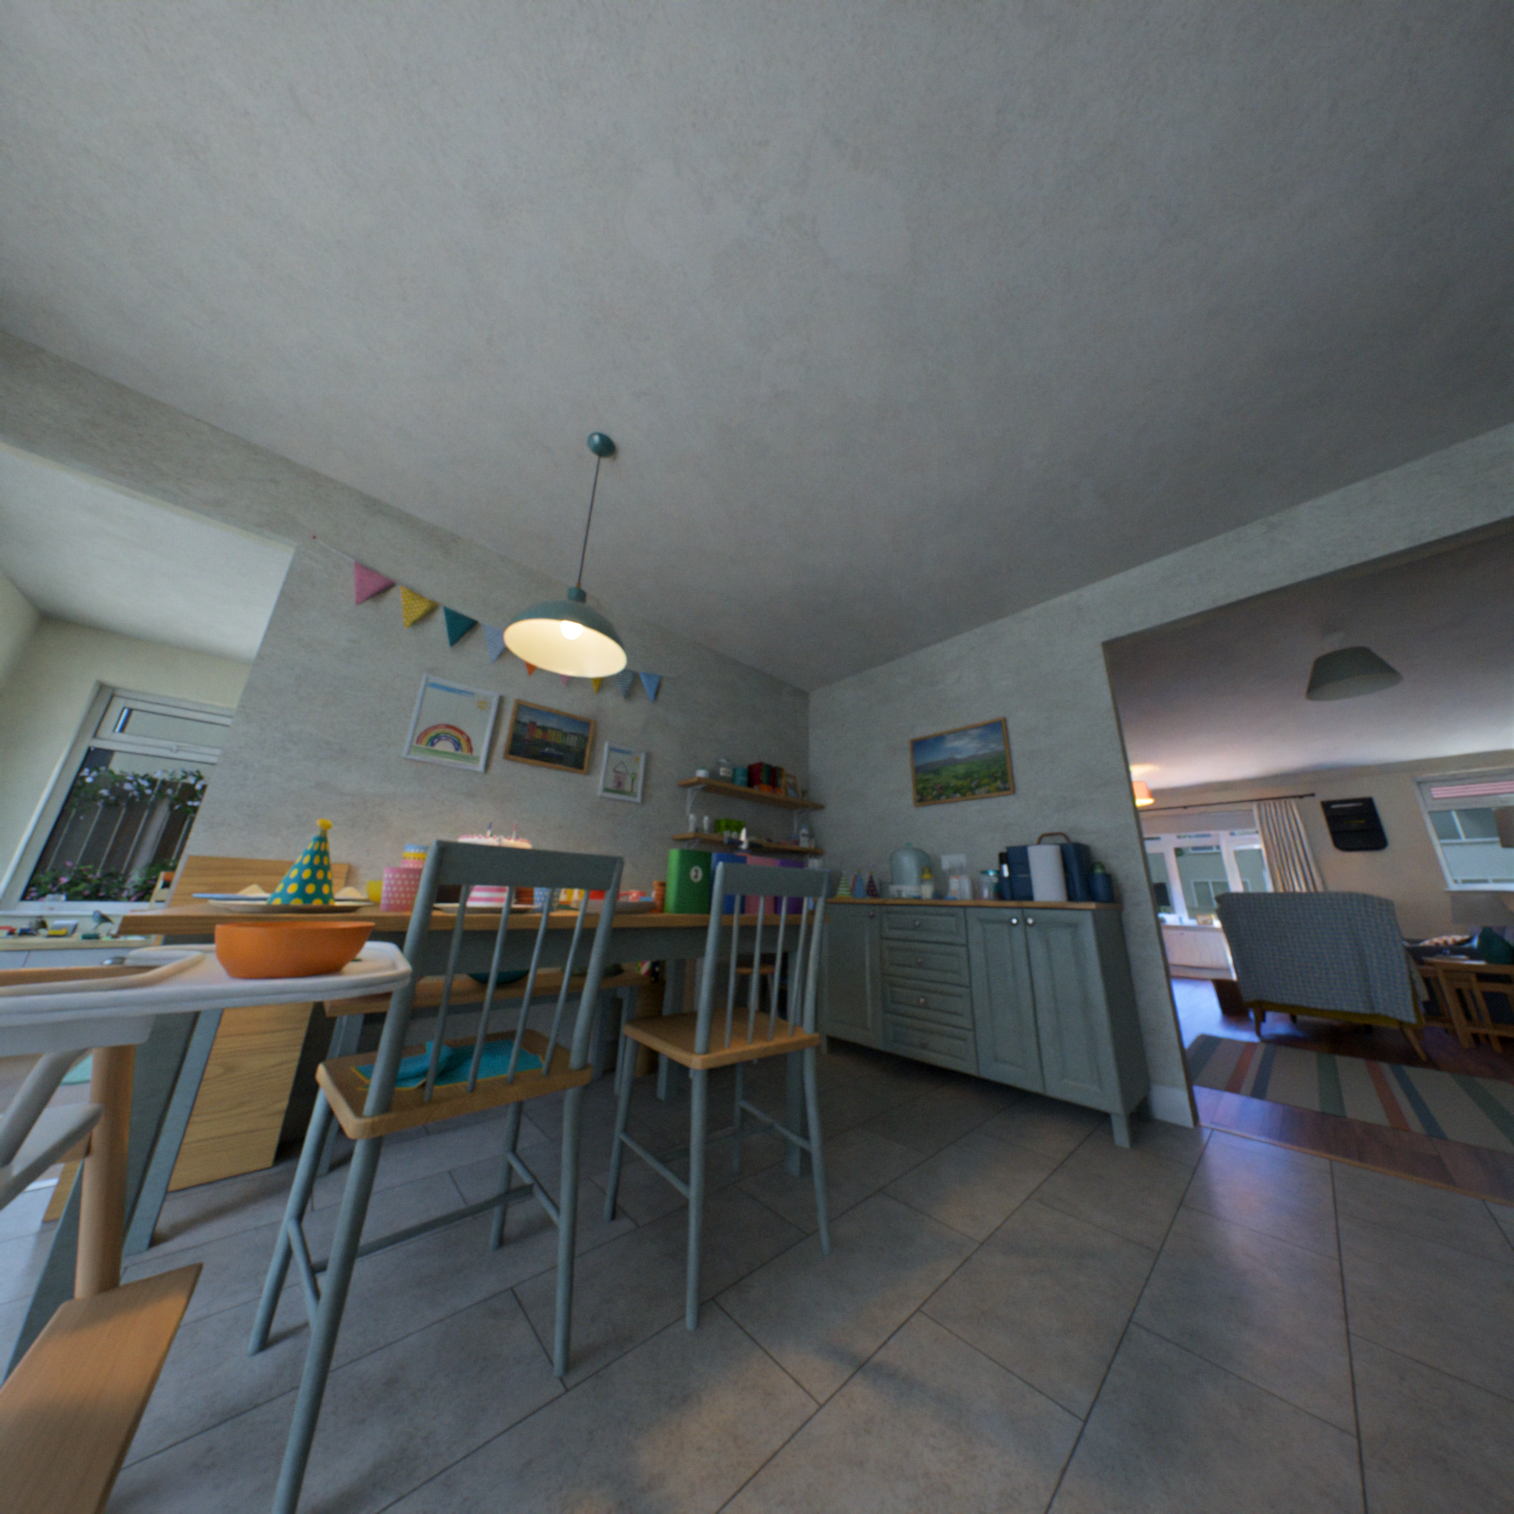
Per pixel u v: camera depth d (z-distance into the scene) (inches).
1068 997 73.79
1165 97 40.22
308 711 72.05
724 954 56.10
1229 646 122.58
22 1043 13.76
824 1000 105.87
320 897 35.42
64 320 58.22
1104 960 73.19
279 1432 28.87
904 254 50.34
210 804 63.65
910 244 49.57
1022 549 91.30
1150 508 81.25
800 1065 60.14
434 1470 27.18
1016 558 93.69
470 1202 50.86
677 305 55.17
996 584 101.38
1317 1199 55.38
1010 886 91.34
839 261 51.03
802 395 64.61
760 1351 34.88
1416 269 50.47
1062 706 99.58
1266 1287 42.10
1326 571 75.74
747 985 117.28
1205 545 87.82
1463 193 45.10
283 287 54.47
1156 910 84.41
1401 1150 67.58
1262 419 66.17
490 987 34.80
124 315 57.54
